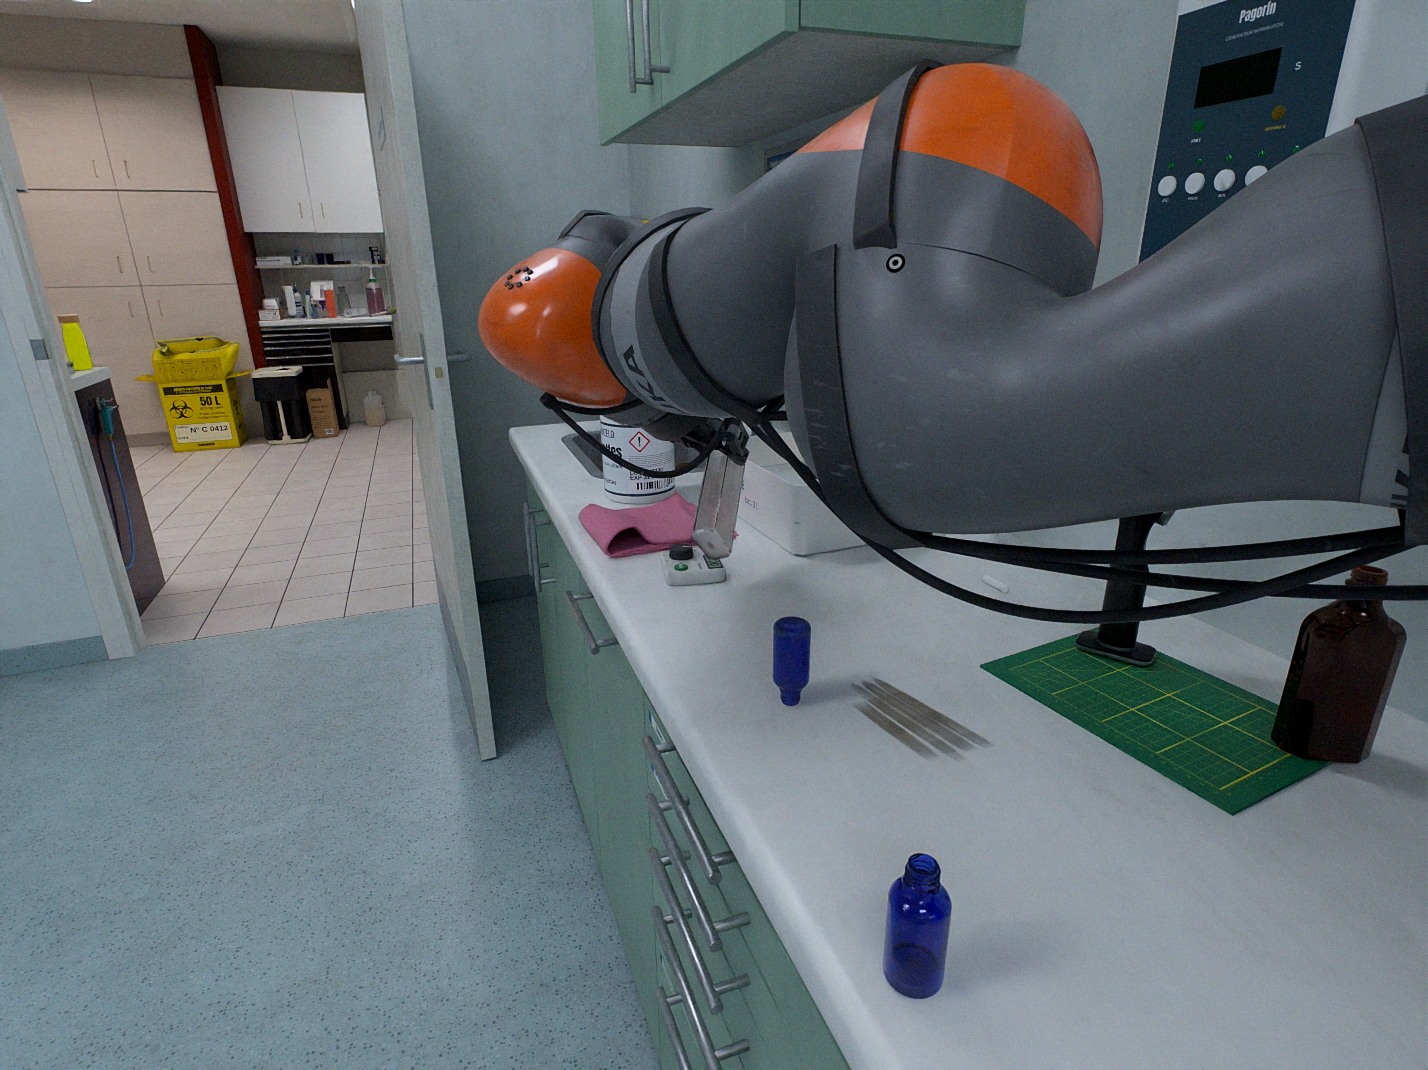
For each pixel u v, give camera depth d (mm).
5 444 2341
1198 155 676
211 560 3485
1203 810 553
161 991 1416
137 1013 1375
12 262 2206
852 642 801
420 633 2770
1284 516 739
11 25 4781
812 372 354
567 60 2539
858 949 446
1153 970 430
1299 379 243
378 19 1561
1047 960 437
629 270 508
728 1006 747
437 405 1731
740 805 566
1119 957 438
